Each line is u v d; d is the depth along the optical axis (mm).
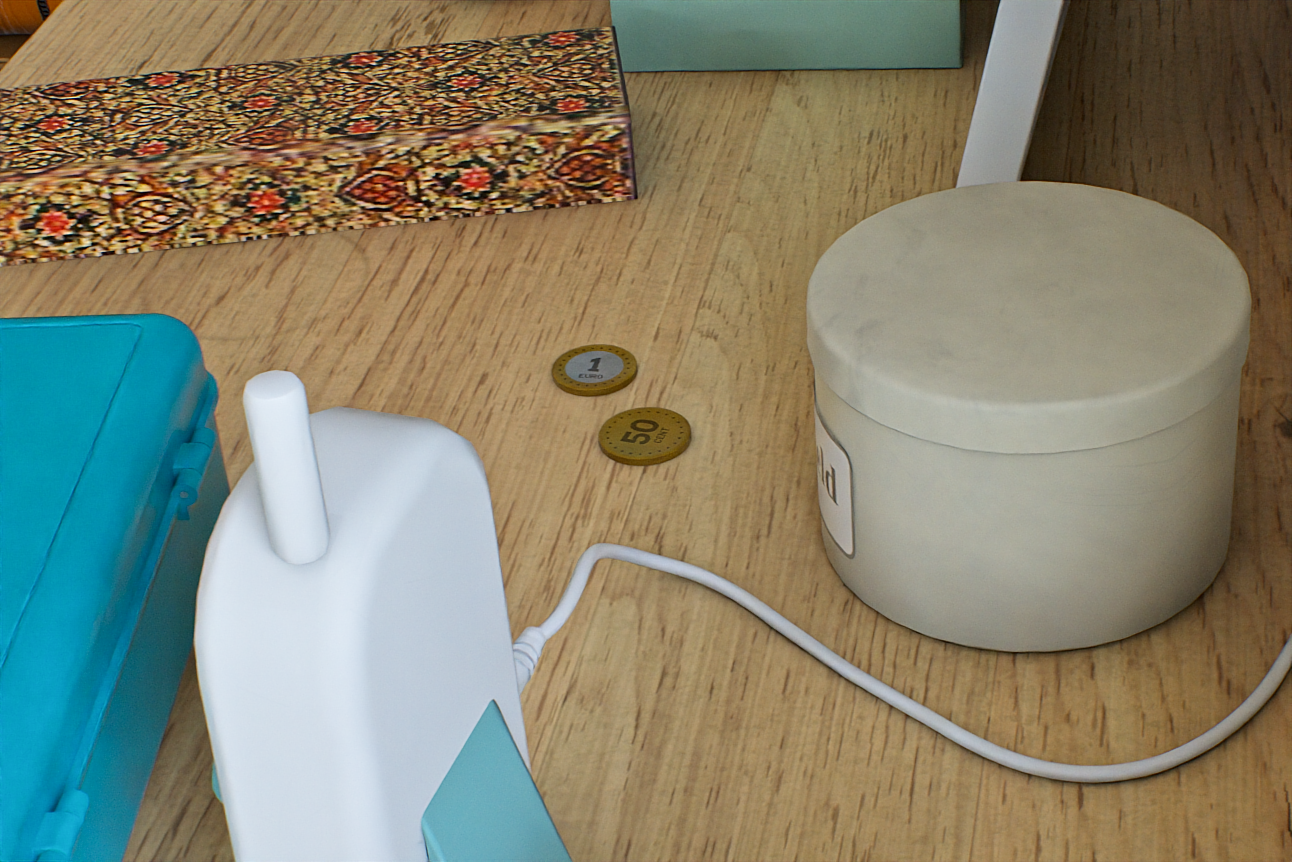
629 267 740
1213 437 572
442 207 768
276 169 756
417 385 696
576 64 784
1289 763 549
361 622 432
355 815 447
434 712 465
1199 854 528
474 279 741
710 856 538
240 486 445
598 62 784
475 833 480
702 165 788
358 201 765
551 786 559
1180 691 571
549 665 593
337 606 429
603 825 548
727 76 837
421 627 454
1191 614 592
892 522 578
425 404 688
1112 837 534
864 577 596
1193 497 574
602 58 787
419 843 466
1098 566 570
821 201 764
